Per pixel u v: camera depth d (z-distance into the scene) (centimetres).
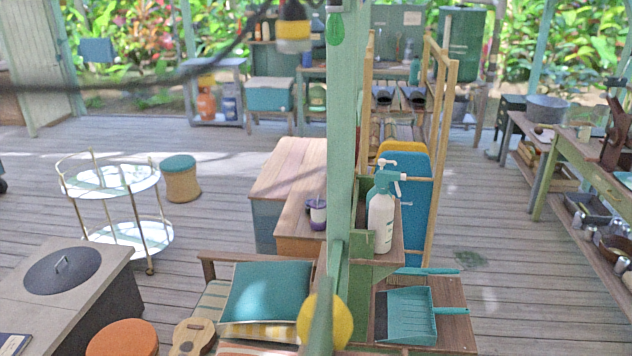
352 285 116.7
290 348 172.4
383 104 224.5
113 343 177.4
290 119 495.9
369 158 247.7
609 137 221.5
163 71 695.2
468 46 425.3
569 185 328.4
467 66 436.1
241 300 168.2
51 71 539.6
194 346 165.3
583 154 247.6
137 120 572.6
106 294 203.2
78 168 430.2
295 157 313.9
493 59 434.1
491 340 222.6
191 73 21.2
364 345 127.7
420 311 138.9
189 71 21.2
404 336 129.2
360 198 140.6
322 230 212.0
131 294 226.8
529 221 331.1
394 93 255.0
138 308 234.7
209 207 355.7
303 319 57.5
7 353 152.1
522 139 447.5
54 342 162.2
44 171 424.4
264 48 510.5
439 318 136.4
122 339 179.7
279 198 257.6
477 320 236.4
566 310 240.6
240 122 527.0
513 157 399.5
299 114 485.4
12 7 463.6
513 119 382.4
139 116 585.5
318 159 310.2
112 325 187.2
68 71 550.6
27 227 326.2
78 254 213.3
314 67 462.4
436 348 125.1
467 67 436.7
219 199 368.3
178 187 356.2
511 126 402.0
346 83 116.3
